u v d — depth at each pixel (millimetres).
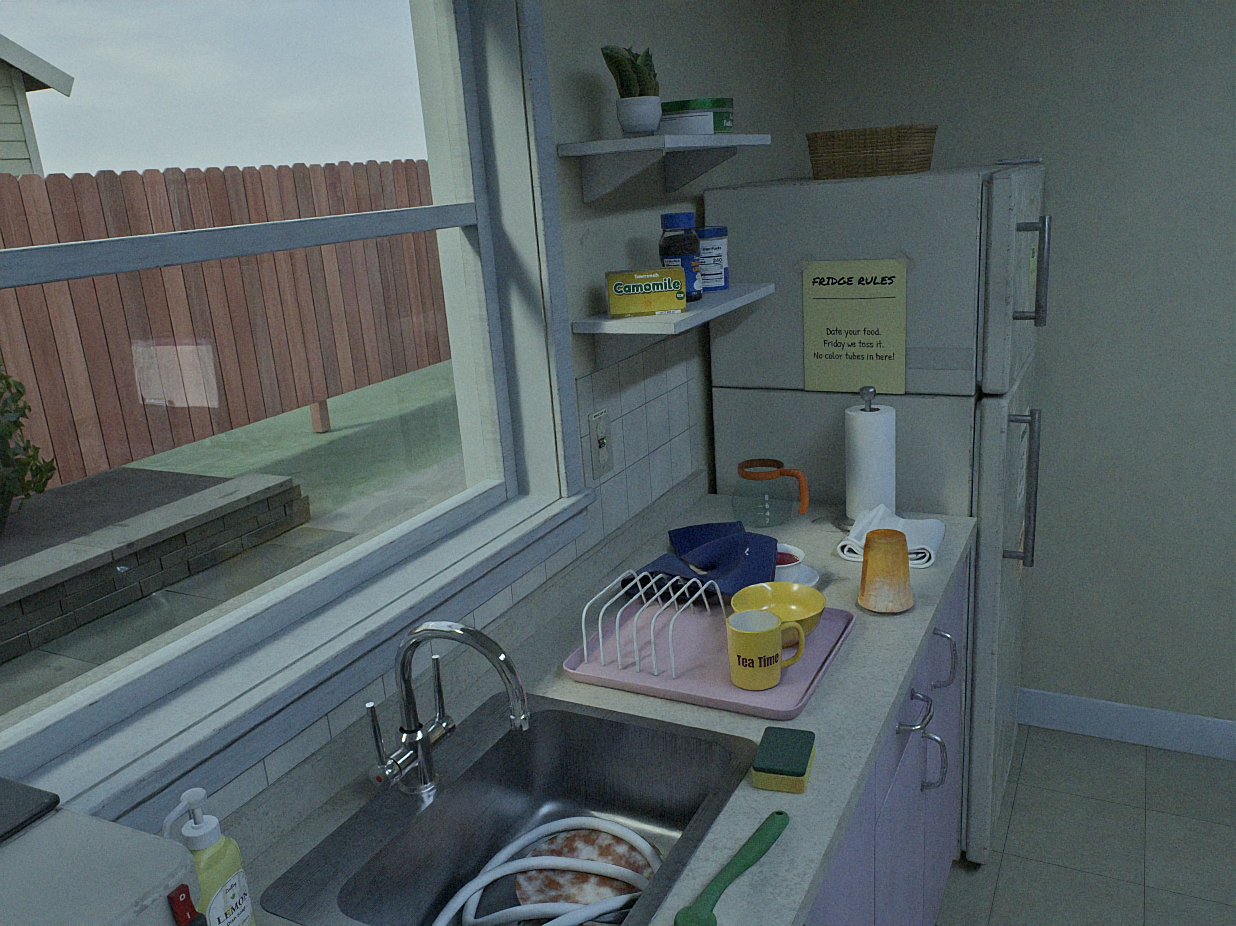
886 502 2033
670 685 1477
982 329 1994
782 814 1156
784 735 1277
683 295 1763
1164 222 2434
